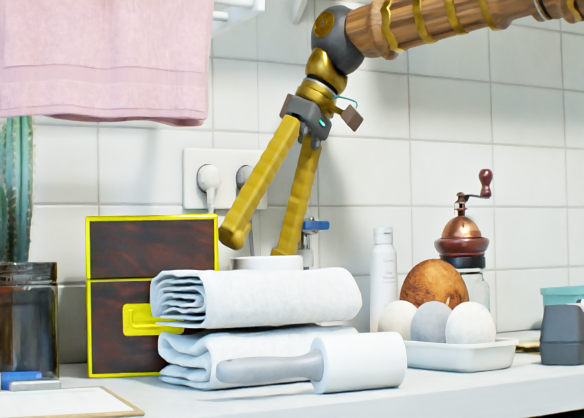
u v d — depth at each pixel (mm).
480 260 1737
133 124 1592
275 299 1188
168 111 1248
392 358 1120
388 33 1543
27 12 1159
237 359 1067
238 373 1054
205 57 1270
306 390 1140
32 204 1369
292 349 1203
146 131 1603
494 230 1943
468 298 1599
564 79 2053
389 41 1550
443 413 1096
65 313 1526
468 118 1922
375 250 1664
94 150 1559
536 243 1995
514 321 1960
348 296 1251
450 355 1273
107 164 1569
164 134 1618
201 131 1650
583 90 2079
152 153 1606
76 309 1535
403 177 1842
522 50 1998
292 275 1215
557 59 2045
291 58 1737
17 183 1343
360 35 1574
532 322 1983
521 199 1980
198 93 1258
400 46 1557
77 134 1547
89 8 1197
